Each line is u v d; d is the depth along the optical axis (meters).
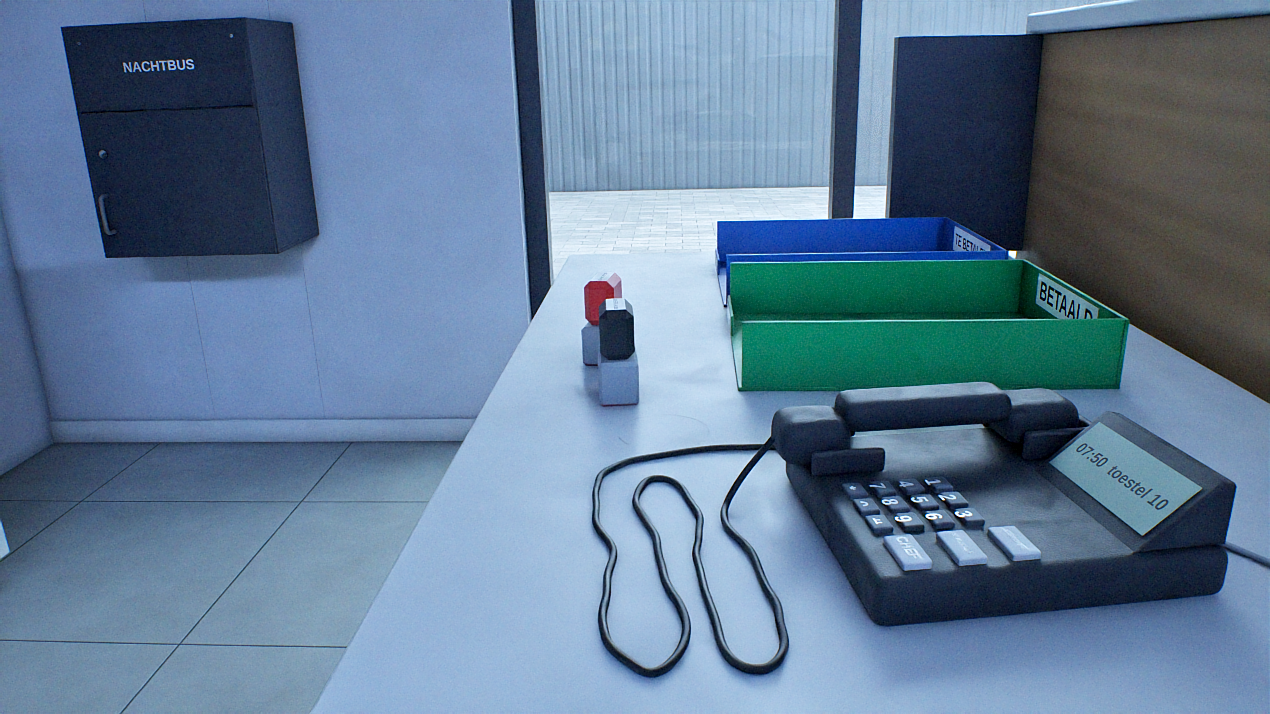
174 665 1.630
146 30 2.046
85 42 2.059
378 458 2.512
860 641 0.449
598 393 0.808
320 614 1.782
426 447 2.579
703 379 0.836
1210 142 0.869
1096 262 1.120
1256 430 0.686
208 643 1.695
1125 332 0.765
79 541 2.086
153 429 2.648
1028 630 0.453
